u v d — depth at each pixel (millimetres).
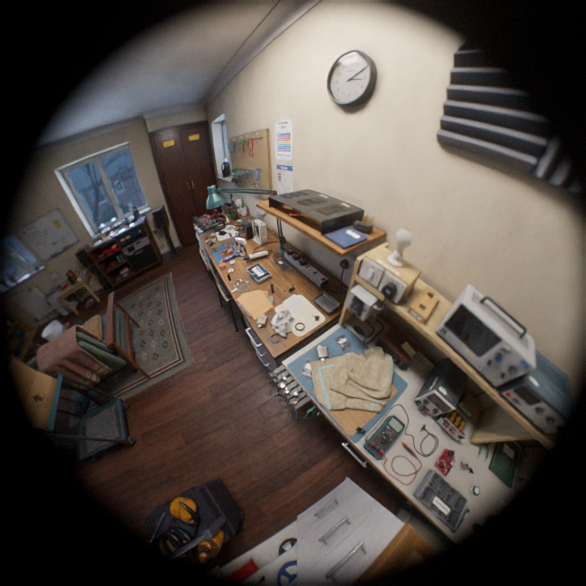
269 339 882
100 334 1003
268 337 890
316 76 511
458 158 346
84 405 858
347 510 435
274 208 909
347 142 649
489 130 214
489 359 316
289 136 894
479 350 346
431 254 605
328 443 1024
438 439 470
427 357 799
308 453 972
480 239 407
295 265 1275
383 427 532
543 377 214
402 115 400
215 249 1437
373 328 918
